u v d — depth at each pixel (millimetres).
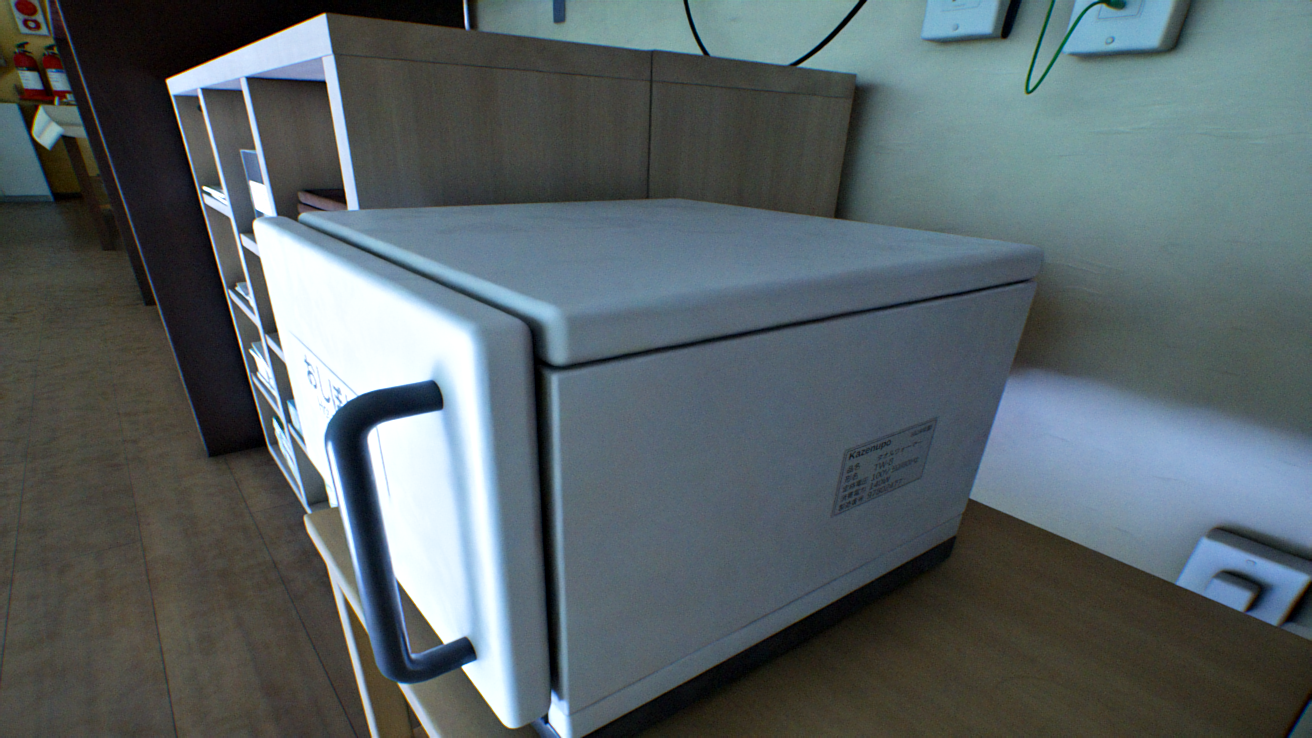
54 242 3627
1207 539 552
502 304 213
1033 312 639
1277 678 366
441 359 198
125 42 1014
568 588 241
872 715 335
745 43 813
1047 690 353
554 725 287
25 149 5237
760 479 283
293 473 1226
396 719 588
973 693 350
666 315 214
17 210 4859
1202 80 499
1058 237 604
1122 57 532
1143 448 596
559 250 291
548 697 263
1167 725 333
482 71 463
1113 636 394
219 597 935
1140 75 526
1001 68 602
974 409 378
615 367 211
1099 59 544
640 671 290
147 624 880
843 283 261
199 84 811
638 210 456
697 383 236
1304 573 509
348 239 329
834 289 259
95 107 1024
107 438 1396
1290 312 496
